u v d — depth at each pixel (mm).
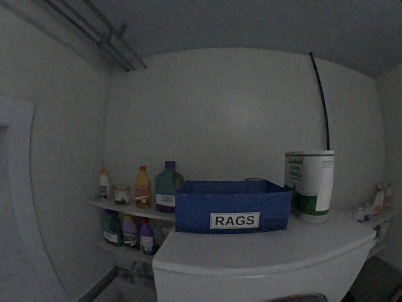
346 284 129
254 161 817
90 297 544
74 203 695
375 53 331
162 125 926
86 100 805
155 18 608
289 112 786
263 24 598
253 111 829
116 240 789
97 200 814
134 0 456
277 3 419
